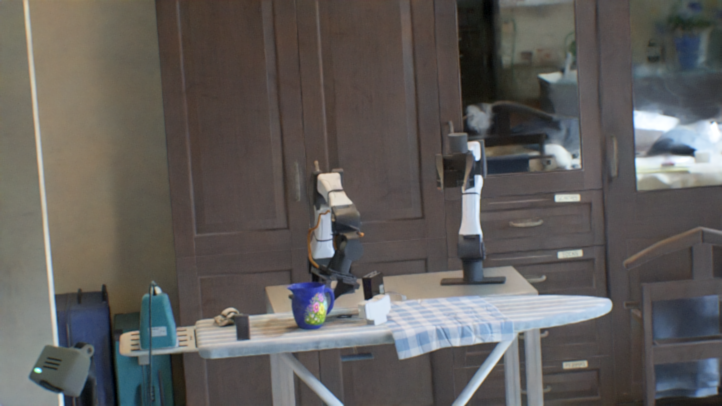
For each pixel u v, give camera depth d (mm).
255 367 7662
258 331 5852
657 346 6046
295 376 7689
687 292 6017
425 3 7507
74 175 8125
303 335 5767
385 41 7516
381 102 7550
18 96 5272
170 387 7719
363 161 7578
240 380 7664
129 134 8120
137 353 5729
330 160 7572
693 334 6172
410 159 7595
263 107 7510
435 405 7753
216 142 7514
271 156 7542
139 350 5763
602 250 7719
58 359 3434
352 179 7585
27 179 5308
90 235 8169
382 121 7561
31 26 8016
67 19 8025
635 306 6156
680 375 6184
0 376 5383
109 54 8063
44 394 5402
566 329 7756
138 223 8180
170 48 7442
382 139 7572
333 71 7514
